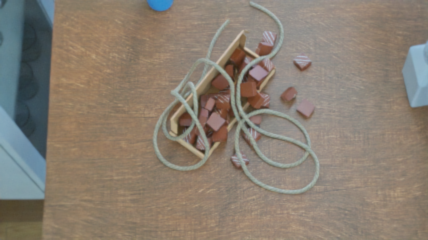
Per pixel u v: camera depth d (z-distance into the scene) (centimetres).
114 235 165.1
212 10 179.5
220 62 167.9
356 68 174.8
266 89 173.8
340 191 166.9
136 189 167.9
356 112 171.9
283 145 170.1
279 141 170.3
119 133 171.5
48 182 168.6
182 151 170.1
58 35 178.4
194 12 179.4
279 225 165.1
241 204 166.5
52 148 170.8
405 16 178.2
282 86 173.9
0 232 242.6
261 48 173.1
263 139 170.5
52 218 166.4
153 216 166.1
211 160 169.4
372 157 168.9
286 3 179.7
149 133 171.4
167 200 167.1
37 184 217.8
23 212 244.2
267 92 173.6
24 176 210.4
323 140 170.2
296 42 176.9
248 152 169.8
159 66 175.8
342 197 166.6
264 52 174.2
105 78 175.2
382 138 170.1
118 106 173.3
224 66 173.9
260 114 172.2
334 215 165.5
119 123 172.2
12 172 207.3
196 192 167.4
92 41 177.8
